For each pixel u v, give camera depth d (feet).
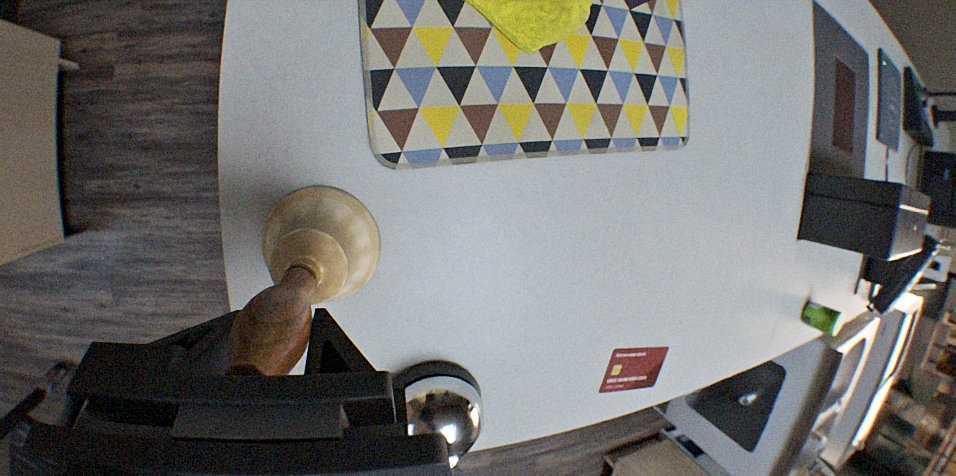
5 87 1.440
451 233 0.826
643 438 6.002
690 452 5.905
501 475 5.036
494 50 0.756
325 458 0.193
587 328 1.013
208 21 2.733
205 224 3.130
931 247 1.321
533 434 1.043
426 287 0.833
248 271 0.698
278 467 0.181
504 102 0.788
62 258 2.591
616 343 1.066
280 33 0.623
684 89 0.943
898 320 3.942
